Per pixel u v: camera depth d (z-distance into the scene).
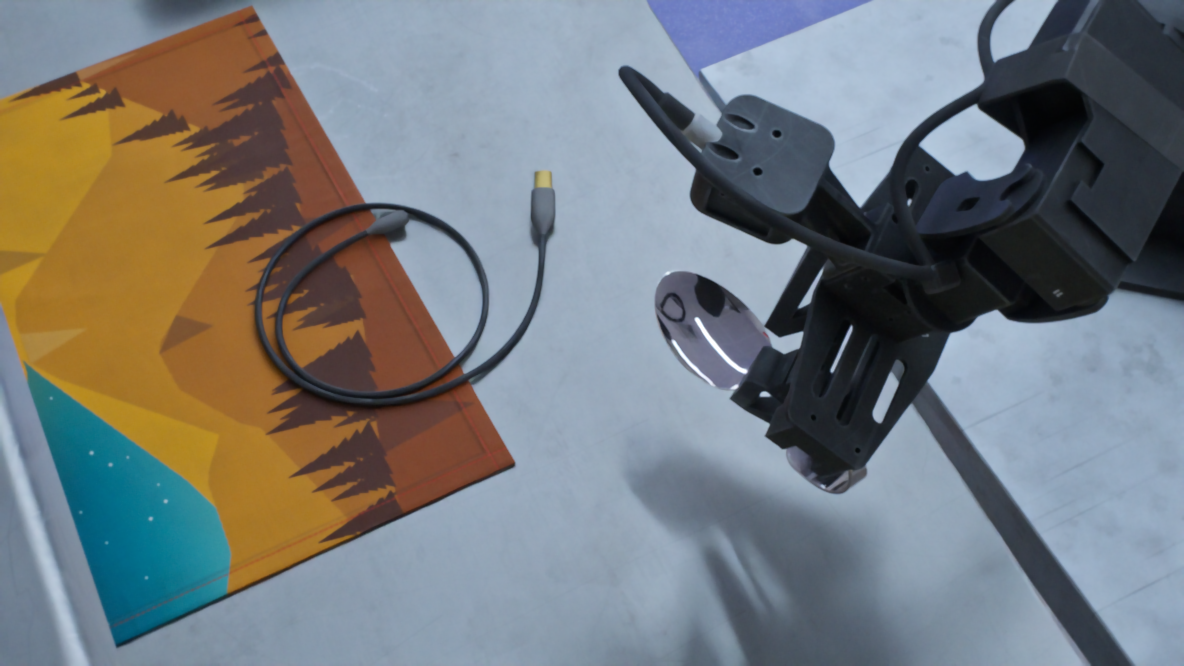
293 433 0.918
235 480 0.903
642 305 0.960
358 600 0.867
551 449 0.912
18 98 1.048
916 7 1.288
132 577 0.874
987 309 0.708
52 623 0.204
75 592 0.211
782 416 0.738
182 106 1.042
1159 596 1.028
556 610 0.862
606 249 0.981
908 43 1.268
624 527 0.886
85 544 0.885
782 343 0.945
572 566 0.875
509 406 0.927
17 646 0.203
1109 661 1.036
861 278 0.726
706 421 0.919
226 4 1.090
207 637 0.858
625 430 0.917
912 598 0.862
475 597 0.867
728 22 2.302
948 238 0.706
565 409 0.925
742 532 0.883
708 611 0.860
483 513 0.892
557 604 0.864
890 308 0.735
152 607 0.865
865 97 1.241
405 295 0.964
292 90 1.047
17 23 1.085
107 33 1.079
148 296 0.967
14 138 1.032
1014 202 0.661
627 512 0.891
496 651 0.851
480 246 0.984
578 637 0.854
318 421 0.921
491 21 1.078
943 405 1.103
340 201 1.001
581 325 0.954
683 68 1.053
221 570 0.875
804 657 0.846
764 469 0.903
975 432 1.091
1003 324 1.134
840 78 1.252
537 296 0.960
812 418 0.729
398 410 0.924
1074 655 0.844
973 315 0.716
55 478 0.241
